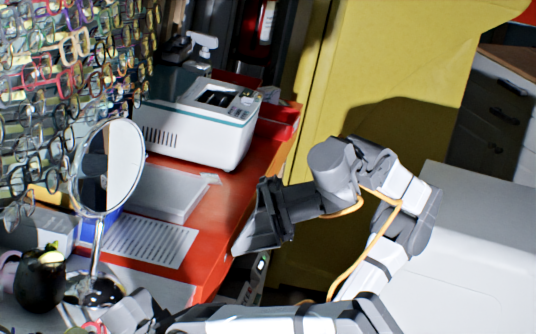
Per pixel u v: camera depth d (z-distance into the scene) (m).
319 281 3.864
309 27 3.539
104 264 2.167
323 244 3.848
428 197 1.844
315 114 3.638
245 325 1.324
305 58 3.570
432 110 3.664
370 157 1.643
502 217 2.527
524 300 2.354
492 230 2.438
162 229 2.371
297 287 3.940
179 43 3.126
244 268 2.909
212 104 2.938
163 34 3.183
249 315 1.334
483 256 2.353
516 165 4.401
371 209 3.797
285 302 3.814
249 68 5.960
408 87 3.635
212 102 2.869
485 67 4.598
